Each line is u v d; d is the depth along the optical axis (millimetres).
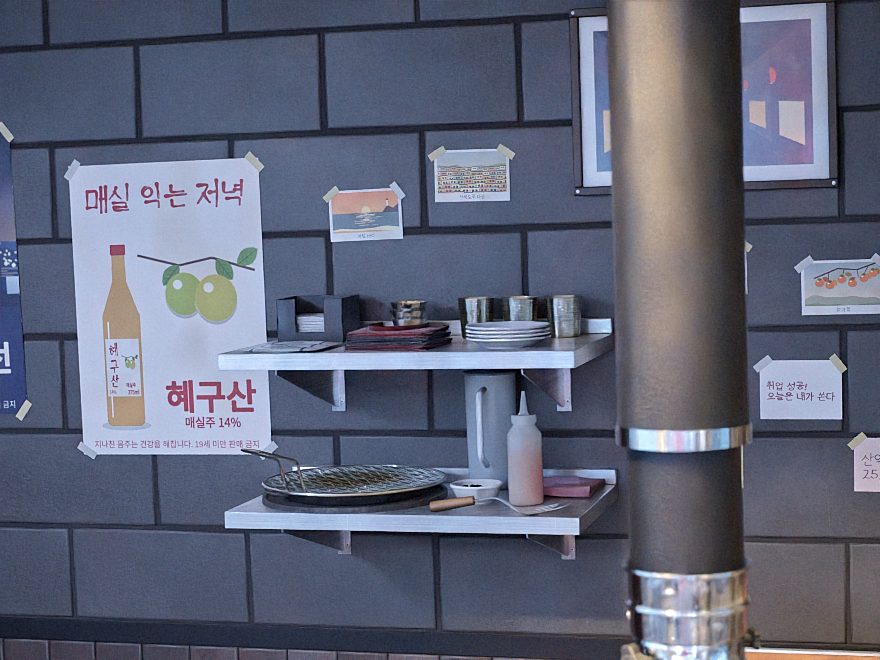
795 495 3407
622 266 1859
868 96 3313
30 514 3853
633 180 1835
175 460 3751
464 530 3202
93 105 3737
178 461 3749
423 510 3270
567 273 3493
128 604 3806
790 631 3431
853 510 3381
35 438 3835
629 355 1858
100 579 3819
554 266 3499
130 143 3725
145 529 3786
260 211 3652
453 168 3536
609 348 3434
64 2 3735
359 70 3574
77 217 3764
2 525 3877
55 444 3823
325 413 3651
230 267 3680
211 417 3718
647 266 1832
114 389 3773
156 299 3730
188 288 3709
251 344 3681
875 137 3315
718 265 1827
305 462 3672
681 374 1828
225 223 3675
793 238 3370
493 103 3506
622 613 3517
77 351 3792
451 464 3588
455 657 3617
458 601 3606
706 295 1824
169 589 3778
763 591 3439
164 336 3732
